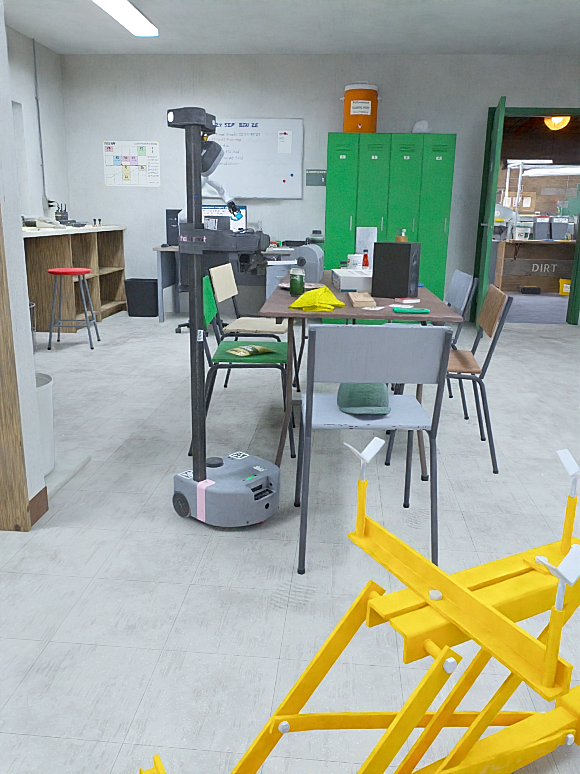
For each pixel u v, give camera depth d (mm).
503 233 12818
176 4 4848
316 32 5539
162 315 6402
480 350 5398
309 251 3294
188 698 1502
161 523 2334
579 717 1346
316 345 1891
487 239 5681
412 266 2813
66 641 1691
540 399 3997
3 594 1889
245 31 5550
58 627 1746
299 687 1119
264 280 6870
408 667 1619
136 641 1696
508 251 9457
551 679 873
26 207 6041
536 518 2427
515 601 1099
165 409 3655
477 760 1147
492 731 1423
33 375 2268
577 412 3747
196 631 1741
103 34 5730
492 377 4513
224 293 3690
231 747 1367
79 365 4627
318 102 6417
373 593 1139
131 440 3159
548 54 6131
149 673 1580
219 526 2320
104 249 6949
